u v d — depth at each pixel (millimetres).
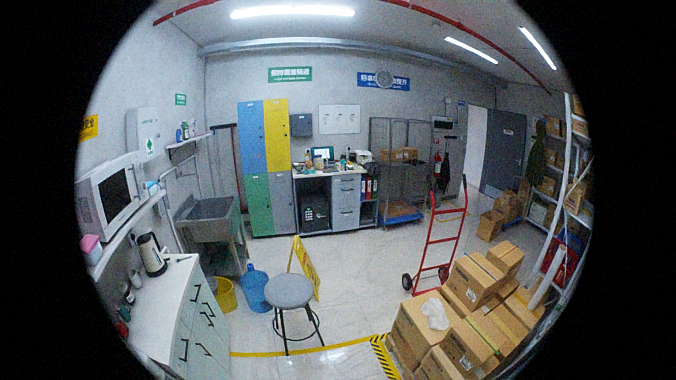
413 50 2801
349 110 3001
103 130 546
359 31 2210
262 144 2445
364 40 2566
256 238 2869
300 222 3148
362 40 2571
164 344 465
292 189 2724
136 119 827
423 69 3050
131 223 575
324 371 1149
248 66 2451
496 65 2380
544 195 2376
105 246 377
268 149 2484
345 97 2936
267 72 2552
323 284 2081
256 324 1539
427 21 1615
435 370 740
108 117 575
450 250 2497
